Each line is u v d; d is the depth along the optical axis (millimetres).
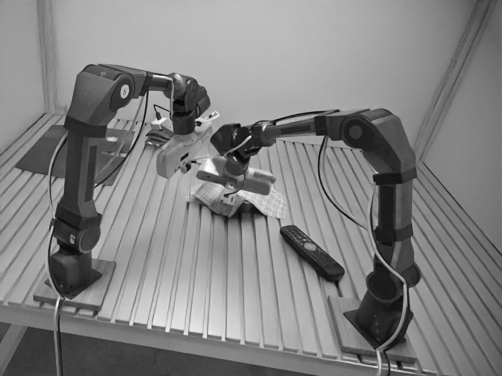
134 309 886
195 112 1039
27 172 1306
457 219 1275
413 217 1272
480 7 1322
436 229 1219
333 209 1267
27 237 1041
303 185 1379
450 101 1479
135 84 762
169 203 1222
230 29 1493
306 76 1541
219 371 1819
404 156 713
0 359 1527
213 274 979
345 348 814
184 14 1489
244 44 1513
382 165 724
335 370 847
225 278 989
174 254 1029
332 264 1010
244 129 954
